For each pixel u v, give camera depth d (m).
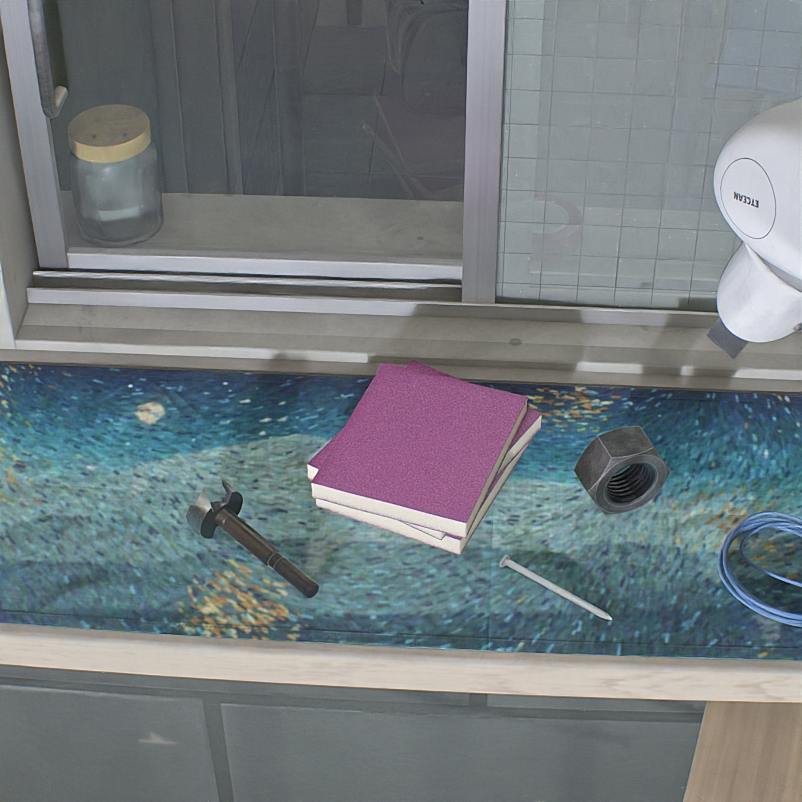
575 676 0.935
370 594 0.970
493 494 1.026
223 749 1.421
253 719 1.388
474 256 1.126
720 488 1.038
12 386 1.111
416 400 1.045
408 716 1.372
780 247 0.721
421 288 1.168
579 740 1.381
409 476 0.992
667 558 0.992
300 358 1.134
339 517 1.018
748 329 0.832
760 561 0.990
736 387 1.114
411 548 0.998
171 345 1.135
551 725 1.369
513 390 1.110
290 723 1.388
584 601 0.959
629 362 1.122
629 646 0.939
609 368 1.124
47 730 1.418
